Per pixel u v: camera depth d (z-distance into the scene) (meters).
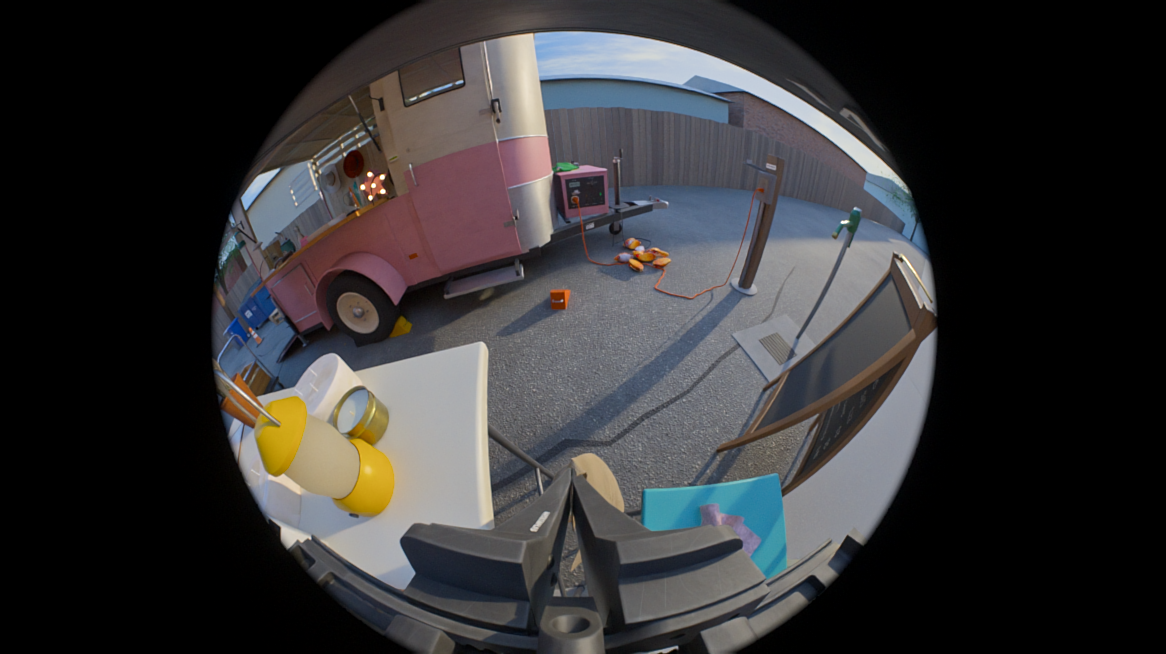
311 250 1.022
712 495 0.356
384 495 0.166
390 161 0.916
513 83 0.864
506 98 0.906
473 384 0.296
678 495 0.373
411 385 0.300
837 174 4.345
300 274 1.063
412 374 0.316
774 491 0.316
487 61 0.674
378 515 0.156
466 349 0.345
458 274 1.600
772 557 0.210
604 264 1.958
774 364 1.037
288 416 0.092
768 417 0.621
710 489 0.366
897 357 0.153
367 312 1.352
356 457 0.159
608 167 4.118
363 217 1.079
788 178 4.589
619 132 3.621
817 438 0.527
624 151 3.918
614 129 3.566
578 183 1.734
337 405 0.216
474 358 0.330
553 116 3.220
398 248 1.307
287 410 0.095
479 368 0.317
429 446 0.230
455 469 0.210
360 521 0.144
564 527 0.073
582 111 3.232
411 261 1.411
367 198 1.948
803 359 0.697
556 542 0.058
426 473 0.204
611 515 0.060
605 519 0.057
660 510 0.358
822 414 0.619
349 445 0.159
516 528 0.051
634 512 0.524
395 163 0.947
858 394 0.331
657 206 2.270
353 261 1.116
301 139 0.720
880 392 0.199
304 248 0.748
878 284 0.325
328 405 0.209
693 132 3.698
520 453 0.527
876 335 0.258
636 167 4.194
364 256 1.201
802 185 4.765
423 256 1.418
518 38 0.675
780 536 0.237
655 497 0.379
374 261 1.240
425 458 0.218
